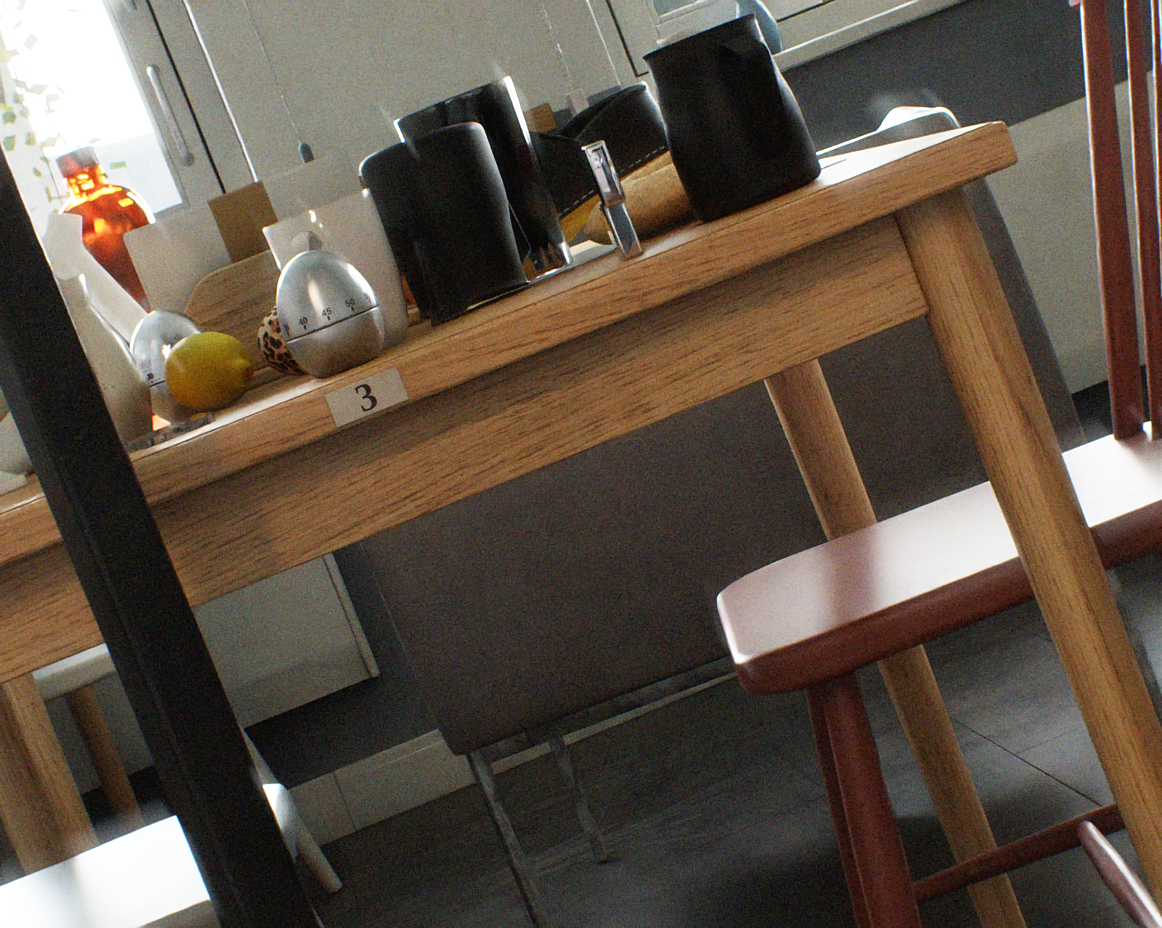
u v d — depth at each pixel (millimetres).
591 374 1828
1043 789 3356
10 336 1537
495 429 1823
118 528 1553
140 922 2008
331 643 4534
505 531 3102
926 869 3221
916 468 3079
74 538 1560
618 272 1789
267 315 2060
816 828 3573
